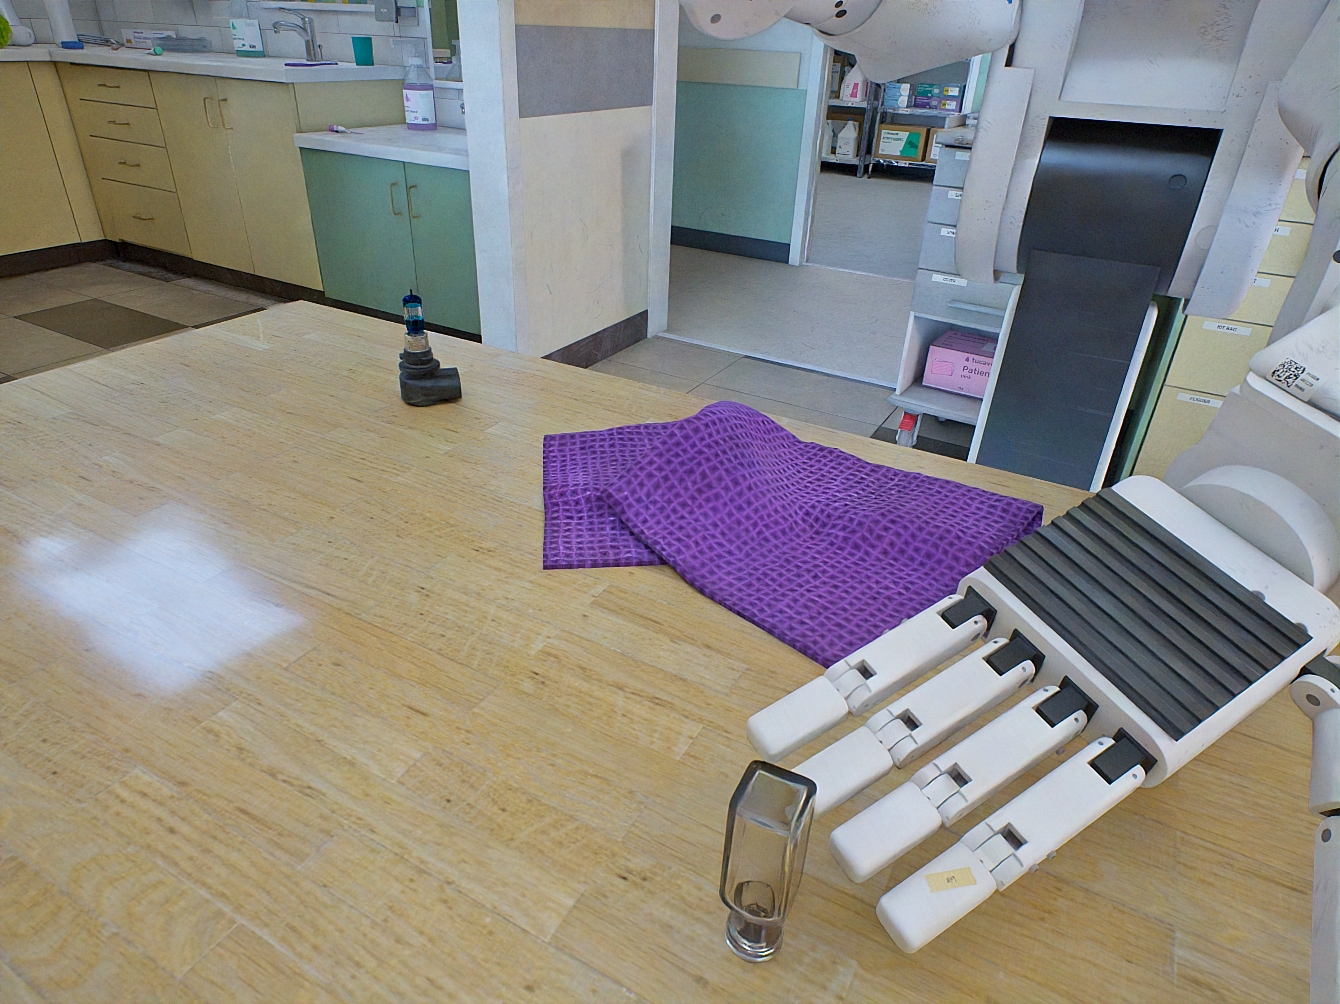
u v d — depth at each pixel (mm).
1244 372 1744
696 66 4071
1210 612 250
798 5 560
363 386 612
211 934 245
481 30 2117
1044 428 720
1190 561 262
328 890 259
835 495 471
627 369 2872
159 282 3582
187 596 386
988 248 692
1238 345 1730
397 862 268
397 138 2916
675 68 2814
